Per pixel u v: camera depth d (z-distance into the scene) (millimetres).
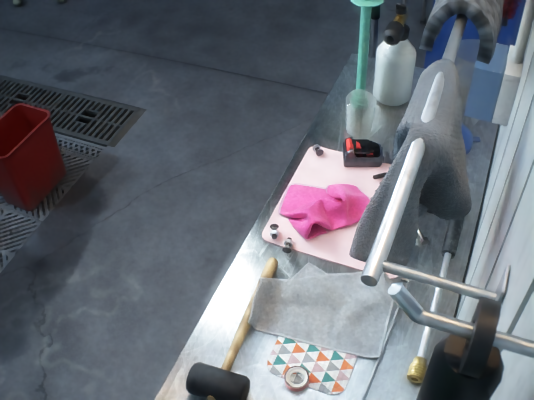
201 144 2737
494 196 929
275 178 2564
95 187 2576
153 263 2277
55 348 2031
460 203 661
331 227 1203
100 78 3149
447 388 213
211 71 3136
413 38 3286
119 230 2400
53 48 3398
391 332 1044
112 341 2046
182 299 2159
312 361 1010
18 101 3072
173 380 998
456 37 738
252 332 1058
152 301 2157
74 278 2241
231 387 928
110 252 2323
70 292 2196
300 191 1283
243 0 3660
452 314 1061
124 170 2642
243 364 1014
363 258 629
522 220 475
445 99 653
